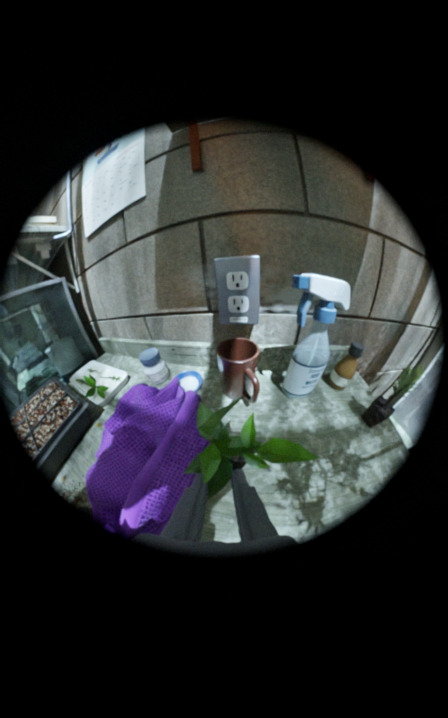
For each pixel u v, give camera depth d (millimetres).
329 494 56
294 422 165
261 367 282
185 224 184
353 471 65
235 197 144
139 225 190
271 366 275
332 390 198
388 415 80
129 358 374
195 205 161
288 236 164
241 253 198
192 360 314
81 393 225
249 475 107
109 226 194
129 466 103
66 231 178
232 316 212
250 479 102
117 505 52
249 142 70
